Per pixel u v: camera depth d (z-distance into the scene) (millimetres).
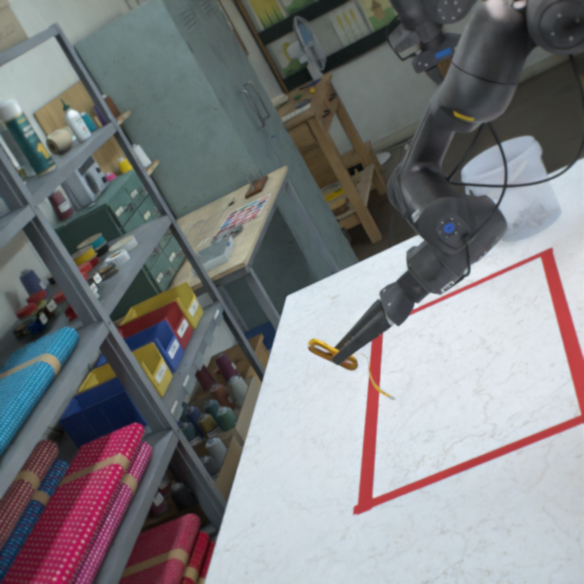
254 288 3983
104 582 2435
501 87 1738
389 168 7834
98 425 3189
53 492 2874
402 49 2574
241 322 5241
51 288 3693
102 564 2520
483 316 2497
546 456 1864
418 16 2519
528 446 1920
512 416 2039
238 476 2404
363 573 1832
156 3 4809
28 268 3776
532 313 2382
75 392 3715
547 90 7541
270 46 8219
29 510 2764
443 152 1931
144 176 3799
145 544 2984
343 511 2044
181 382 3357
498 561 1677
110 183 4265
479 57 1718
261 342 4516
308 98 6503
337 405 2470
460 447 2035
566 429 1906
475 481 1907
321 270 5328
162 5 4809
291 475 2280
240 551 2107
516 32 1701
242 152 5020
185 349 3627
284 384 2738
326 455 2280
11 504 2697
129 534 2601
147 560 2893
